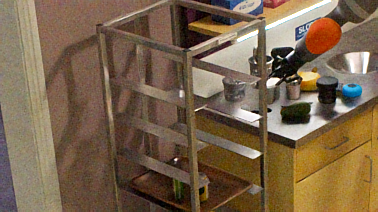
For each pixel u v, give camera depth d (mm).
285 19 4408
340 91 4465
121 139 4361
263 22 3806
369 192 4710
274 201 4396
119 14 4115
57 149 4125
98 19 4047
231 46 4587
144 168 4522
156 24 4278
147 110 4255
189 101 3668
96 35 4067
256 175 4417
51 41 3919
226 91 4511
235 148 4137
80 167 4248
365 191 4680
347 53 4892
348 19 3990
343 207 4594
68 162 4191
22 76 3892
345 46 4980
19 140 4105
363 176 4625
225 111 4071
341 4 3974
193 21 4363
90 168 4290
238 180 4210
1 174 6181
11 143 4164
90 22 4023
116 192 4267
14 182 4278
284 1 4462
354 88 4403
